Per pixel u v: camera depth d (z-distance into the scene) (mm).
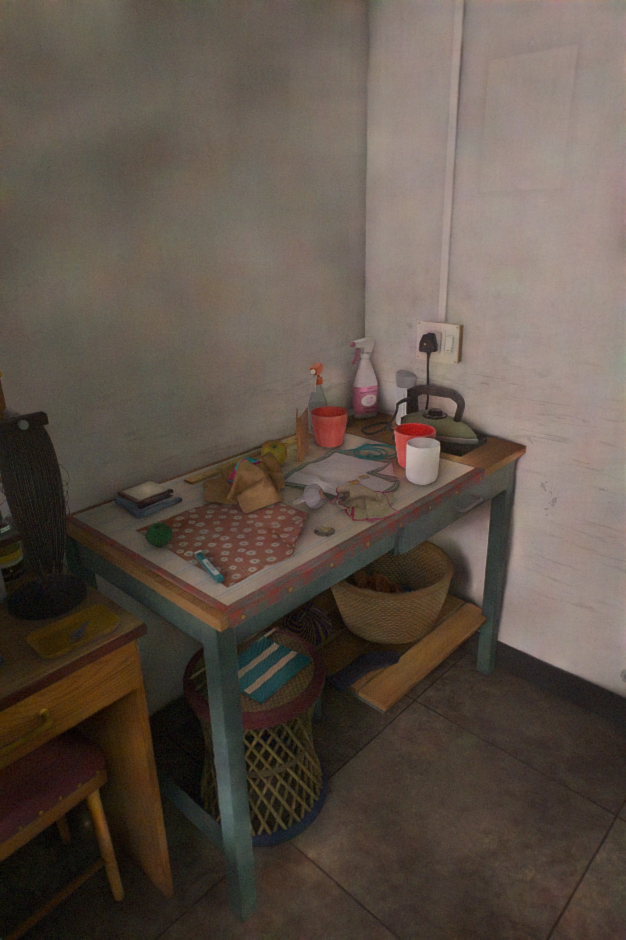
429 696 2061
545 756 1831
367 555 1457
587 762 1810
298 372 1978
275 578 1205
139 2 1363
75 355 1444
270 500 1485
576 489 1814
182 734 1939
